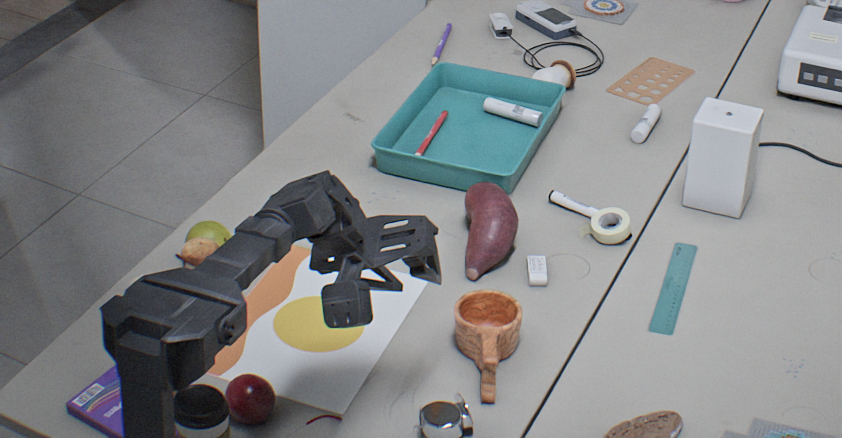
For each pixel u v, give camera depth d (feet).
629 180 6.580
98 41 12.657
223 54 12.643
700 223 6.264
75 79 11.901
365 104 7.078
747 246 6.107
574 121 7.090
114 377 4.779
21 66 12.025
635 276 5.832
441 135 6.825
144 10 13.392
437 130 6.827
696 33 8.214
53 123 11.127
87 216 9.888
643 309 5.610
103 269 9.286
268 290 5.490
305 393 4.907
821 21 7.737
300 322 5.314
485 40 7.906
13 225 9.639
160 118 11.407
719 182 6.269
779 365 5.303
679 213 6.333
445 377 5.092
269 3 9.266
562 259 5.913
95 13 13.228
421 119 6.961
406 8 9.512
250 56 12.654
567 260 5.909
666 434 4.815
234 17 13.416
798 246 6.130
